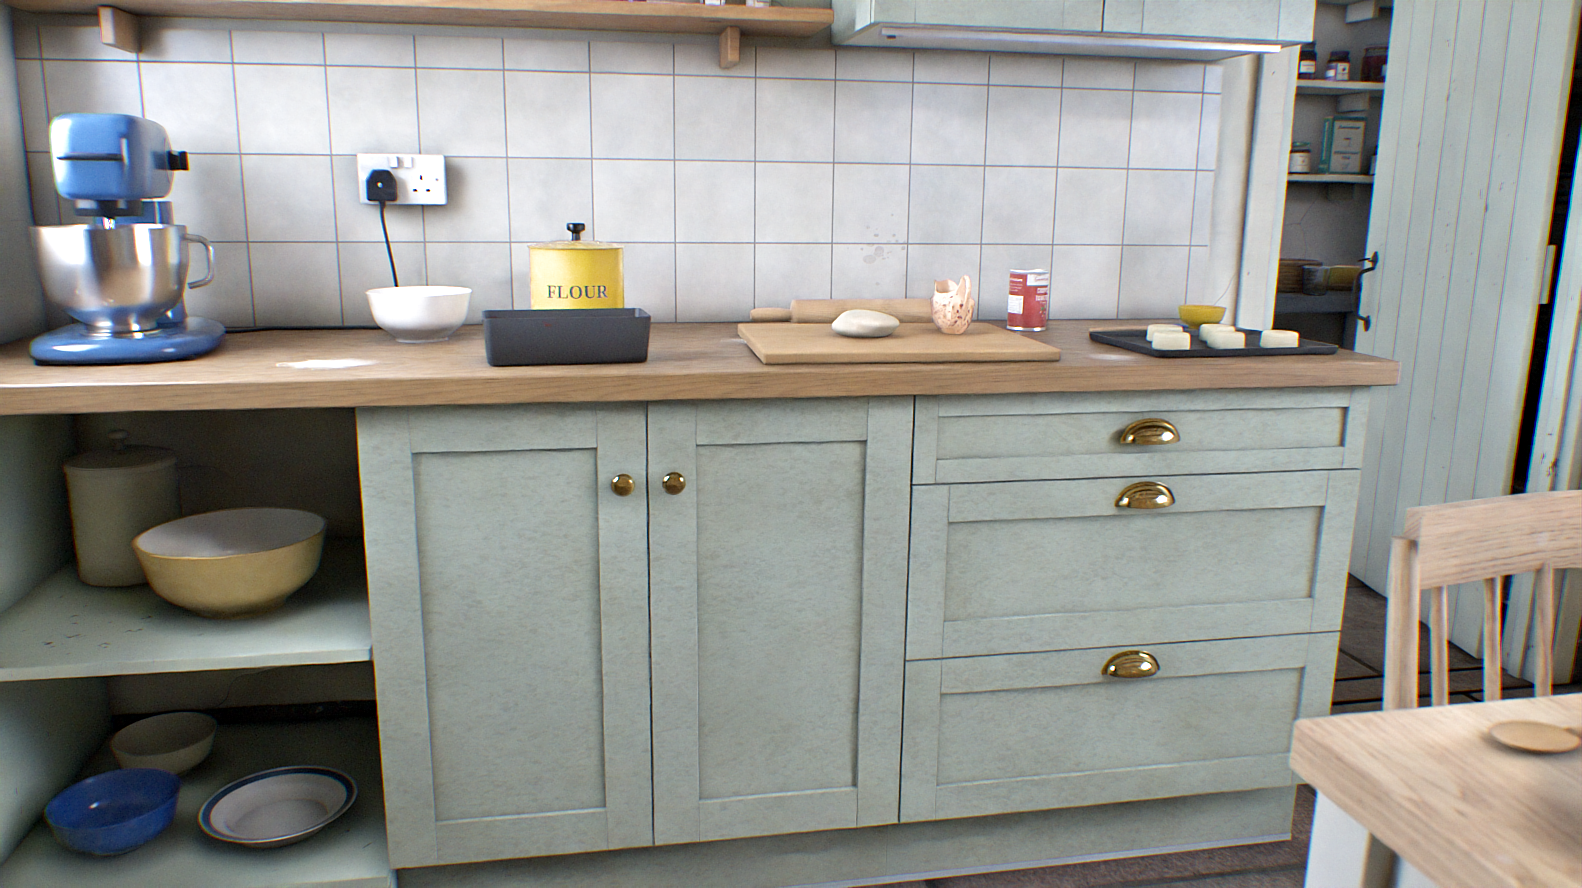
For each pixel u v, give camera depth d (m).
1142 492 1.812
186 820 1.875
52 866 1.738
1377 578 3.423
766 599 1.758
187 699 2.195
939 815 1.892
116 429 1.913
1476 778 0.802
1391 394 3.355
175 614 1.770
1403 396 3.290
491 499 1.645
